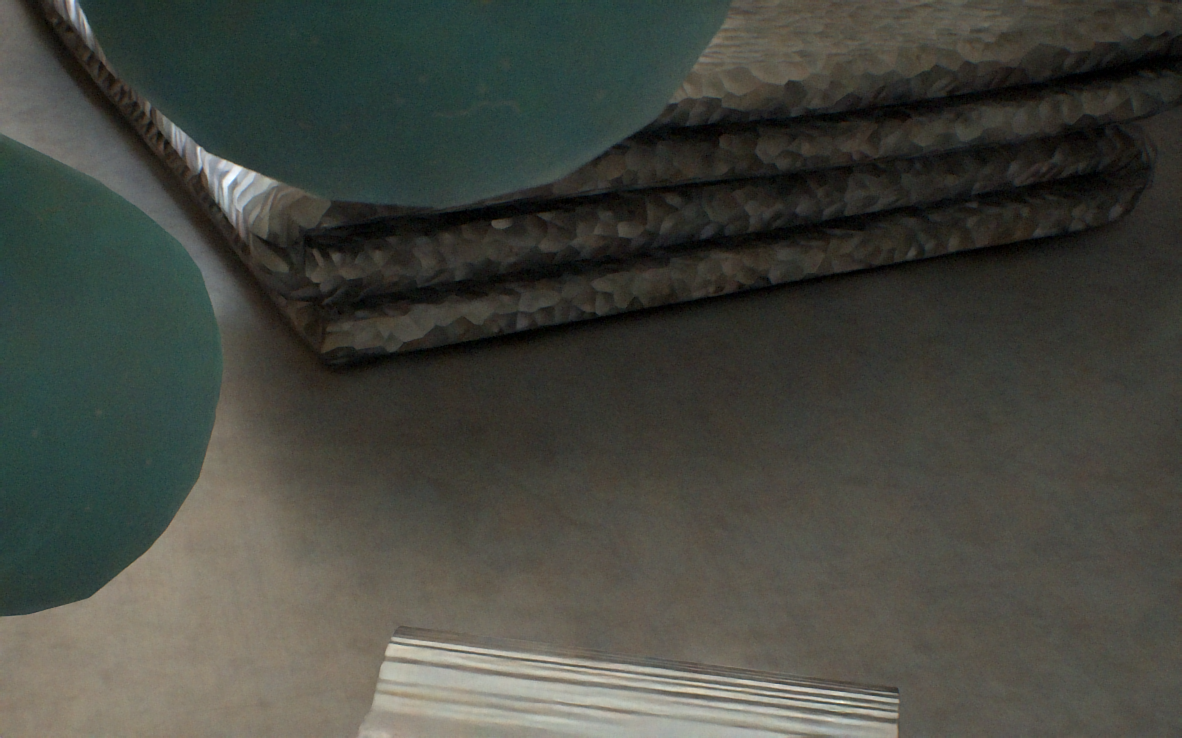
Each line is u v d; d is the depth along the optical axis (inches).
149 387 4.18
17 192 4.03
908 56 10.14
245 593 8.75
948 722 8.26
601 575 8.92
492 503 9.30
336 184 2.86
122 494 4.21
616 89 2.77
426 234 9.92
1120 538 9.25
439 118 2.71
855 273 11.00
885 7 10.78
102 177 11.55
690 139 10.07
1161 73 10.79
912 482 9.53
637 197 10.28
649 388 10.08
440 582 8.85
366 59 2.64
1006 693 8.41
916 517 9.32
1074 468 9.66
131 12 2.71
